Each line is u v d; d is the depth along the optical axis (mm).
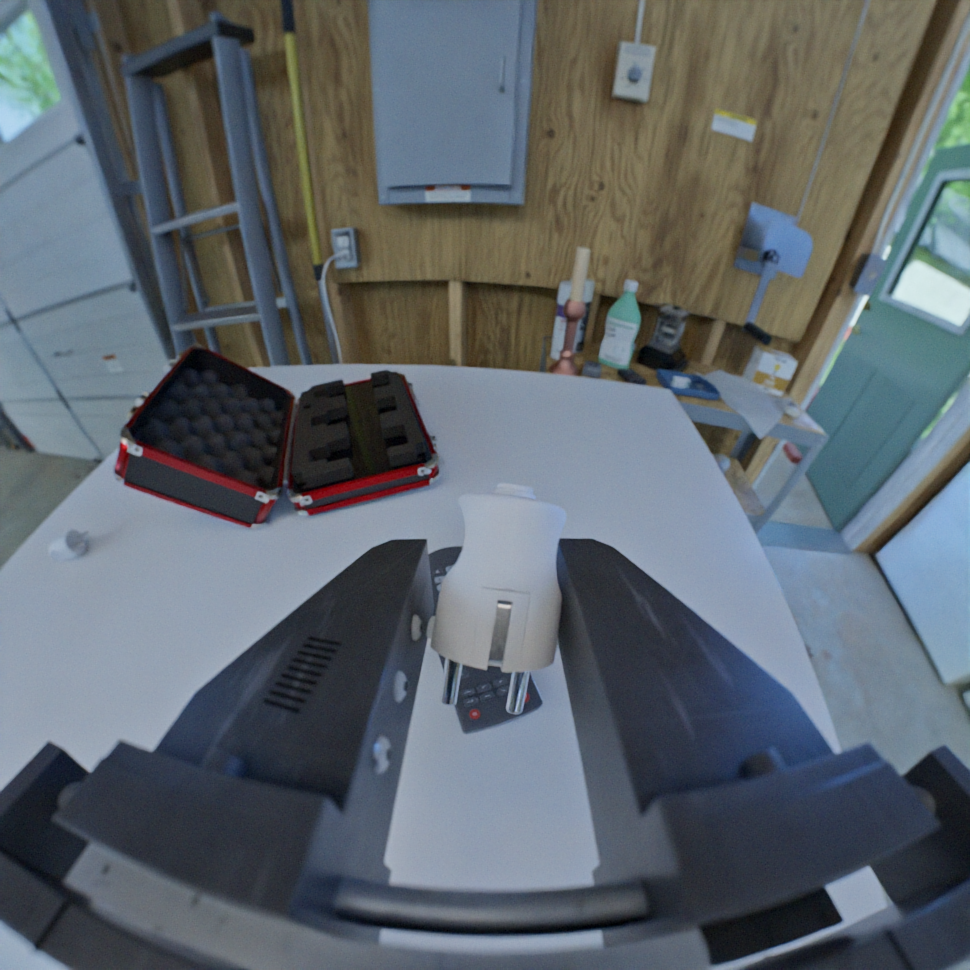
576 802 195
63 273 828
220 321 835
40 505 1435
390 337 1159
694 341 1000
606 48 445
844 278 666
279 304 941
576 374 787
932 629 932
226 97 464
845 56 318
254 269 741
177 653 248
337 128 621
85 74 409
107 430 1500
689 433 534
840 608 1177
